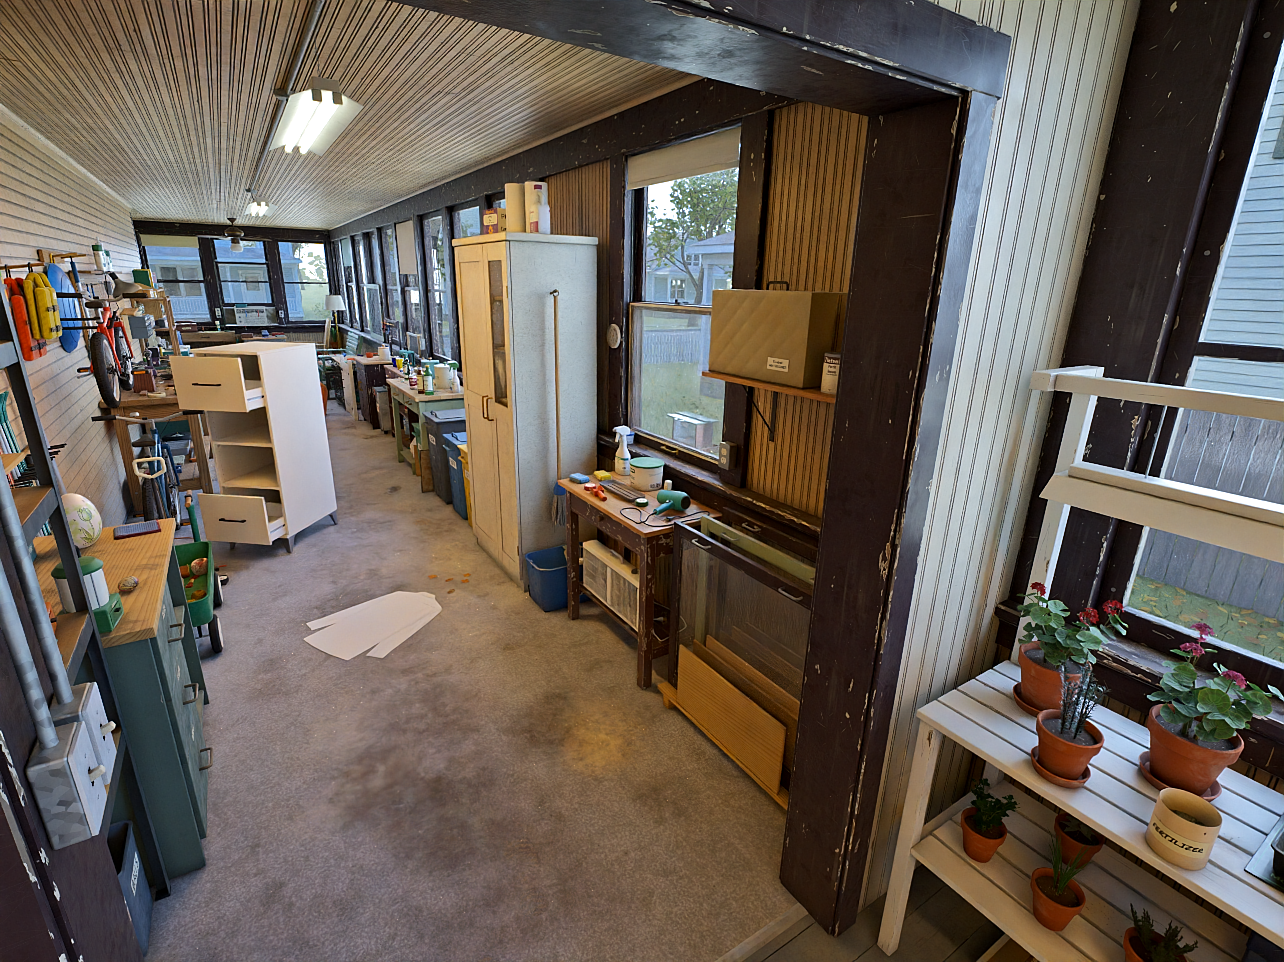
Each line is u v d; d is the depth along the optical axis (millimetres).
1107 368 1539
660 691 2857
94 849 832
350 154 4464
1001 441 1567
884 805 1760
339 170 5148
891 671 1545
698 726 2540
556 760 2431
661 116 2853
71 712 751
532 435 3485
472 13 834
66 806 693
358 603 3570
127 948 891
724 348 2365
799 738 1777
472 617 3448
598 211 3502
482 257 3425
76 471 3608
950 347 1313
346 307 11130
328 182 5803
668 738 2562
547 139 3791
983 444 1522
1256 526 1096
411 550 4281
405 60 2511
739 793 2291
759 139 2382
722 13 838
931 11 1030
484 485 4018
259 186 5732
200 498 3943
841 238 2173
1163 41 1358
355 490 5460
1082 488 1313
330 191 6441
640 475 3070
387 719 2636
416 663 3025
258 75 2732
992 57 1142
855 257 1386
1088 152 1430
